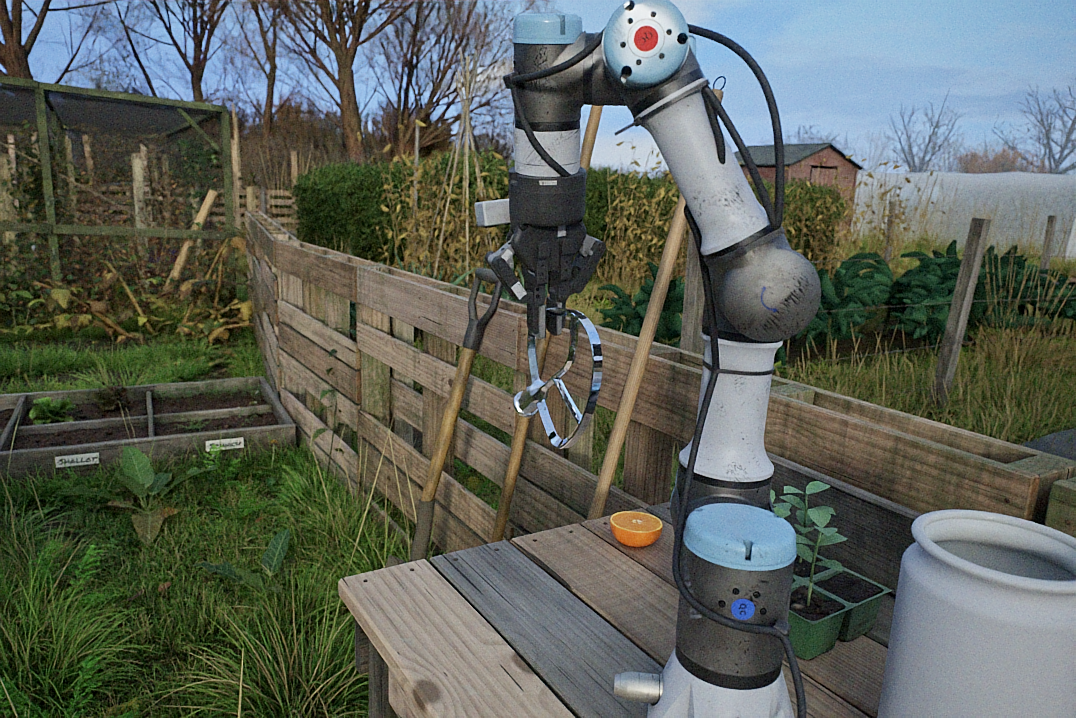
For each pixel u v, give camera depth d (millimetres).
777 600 618
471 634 834
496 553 1020
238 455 3354
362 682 1965
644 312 5455
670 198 9182
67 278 6118
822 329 5741
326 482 3093
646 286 5239
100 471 3124
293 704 1854
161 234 6535
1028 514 879
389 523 2646
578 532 1091
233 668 1846
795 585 864
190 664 2052
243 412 3787
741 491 719
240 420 3700
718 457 725
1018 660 547
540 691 749
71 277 6141
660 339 5532
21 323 6139
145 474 2941
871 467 1040
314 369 3274
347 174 11628
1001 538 649
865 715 730
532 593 923
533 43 678
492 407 1944
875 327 7484
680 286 5497
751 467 722
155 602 2342
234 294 6735
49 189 6106
